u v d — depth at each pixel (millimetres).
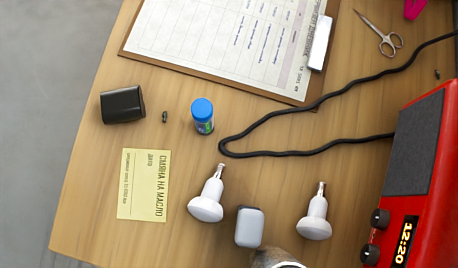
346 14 491
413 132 373
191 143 449
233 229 429
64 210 429
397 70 466
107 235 425
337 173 445
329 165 446
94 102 458
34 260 1220
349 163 447
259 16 482
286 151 443
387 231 363
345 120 459
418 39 487
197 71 464
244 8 484
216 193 410
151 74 467
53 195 1272
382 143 453
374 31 487
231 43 473
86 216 429
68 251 419
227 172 443
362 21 490
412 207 326
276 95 459
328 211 435
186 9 483
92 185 437
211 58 468
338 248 426
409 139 379
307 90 462
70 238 423
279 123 456
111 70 468
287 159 447
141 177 439
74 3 1437
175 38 473
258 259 341
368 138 447
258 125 450
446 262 274
